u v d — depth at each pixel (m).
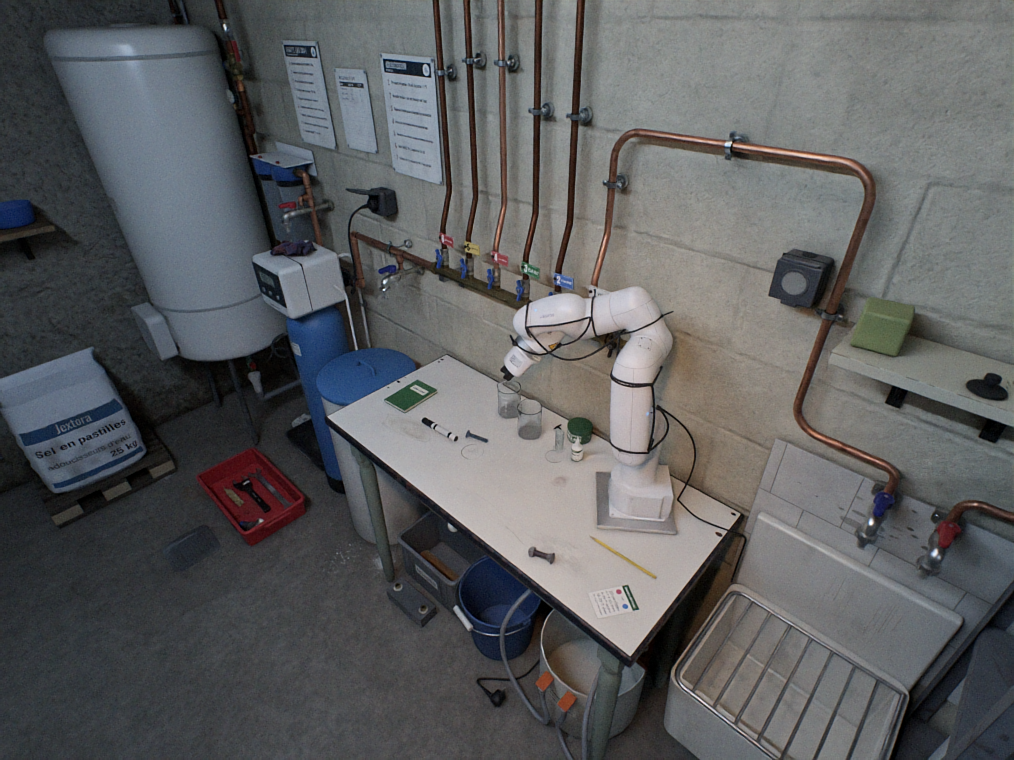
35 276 2.304
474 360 1.872
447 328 1.905
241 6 1.962
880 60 0.811
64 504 2.316
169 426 2.909
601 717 1.323
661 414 1.205
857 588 1.172
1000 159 0.768
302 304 1.919
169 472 2.598
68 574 2.153
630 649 1.057
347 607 2.021
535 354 1.214
